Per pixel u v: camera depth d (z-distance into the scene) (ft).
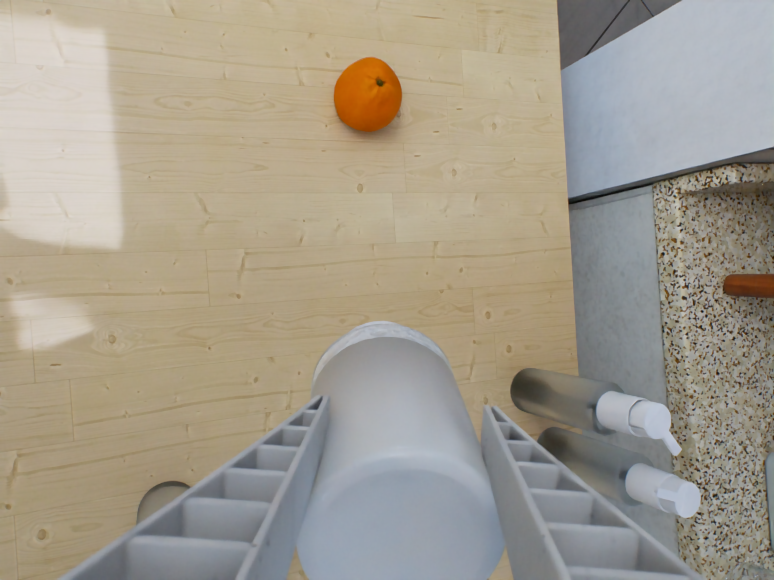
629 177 1.915
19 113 1.327
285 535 0.368
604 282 2.150
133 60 1.419
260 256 1.530
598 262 2.171
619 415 1.417
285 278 1.554
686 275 1.829
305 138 1.579
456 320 1.752
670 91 1.743
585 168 2.103
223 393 1.490
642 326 1.999
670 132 1.754
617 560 0.338
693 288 1.840
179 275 1.453
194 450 1.462
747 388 1.928
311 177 1.585
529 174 1.858
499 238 1.813
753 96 1.512
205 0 1.484
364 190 1.643
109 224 1.394
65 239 1.359
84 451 1.370
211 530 0.346
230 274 1.500
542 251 1.875
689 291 1.834
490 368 1.796
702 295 1.855
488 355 1.794
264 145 1.537
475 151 1.783
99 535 1.380
